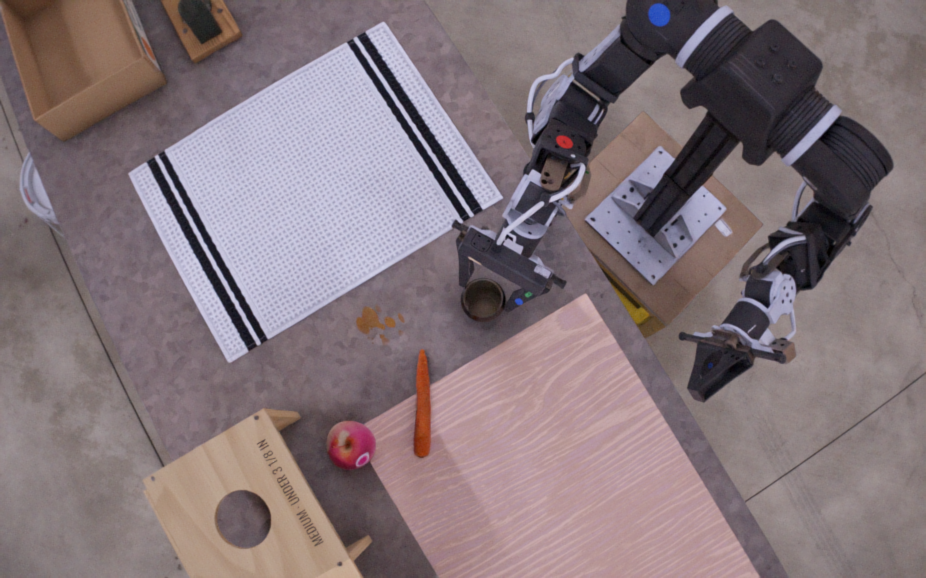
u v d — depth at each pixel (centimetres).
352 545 117.0
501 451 123.6
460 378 125.4
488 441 123.9
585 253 128.6
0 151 222.7
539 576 120.5
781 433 208.4
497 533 121.6
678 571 120.4
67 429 209.2
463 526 121.8
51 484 206.7
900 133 222.2
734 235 168.5
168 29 135.7
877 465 206.7
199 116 132.8
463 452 123.6
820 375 210.8
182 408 124.9
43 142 132.4
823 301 214.1
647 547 121.1
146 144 132.1
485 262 105.0
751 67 93.4
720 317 213.5
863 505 205.0
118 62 134.3
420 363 124.2
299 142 131.6
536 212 102.8
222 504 122.4
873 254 216.2
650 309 166.3
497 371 125.6
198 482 103.2
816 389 210.2
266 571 101.4
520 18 227.9
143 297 127.8
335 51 134.2
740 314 106.7
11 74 134.8
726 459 207.4
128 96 130.8
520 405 124.7
